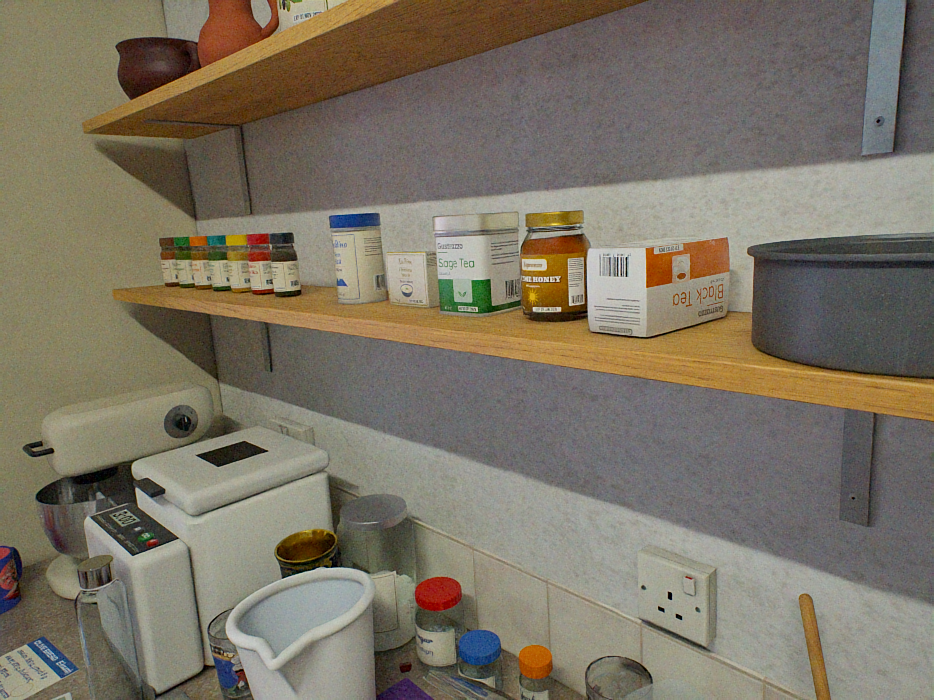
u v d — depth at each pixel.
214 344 1.639
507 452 0.964
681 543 0.781
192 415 1.385
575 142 0.785
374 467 1.225
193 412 1.386
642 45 0.705
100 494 1.318
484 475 1.009
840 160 0.593
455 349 0.672
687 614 0.761
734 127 0.652
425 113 0.957
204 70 0.943
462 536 1.075
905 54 0.549
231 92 1.018
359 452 1.252
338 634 0.780
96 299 1.448
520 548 0.981
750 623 0.738
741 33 0.633
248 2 1.065
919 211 0.560
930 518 0.596
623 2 0.687
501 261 0.751
